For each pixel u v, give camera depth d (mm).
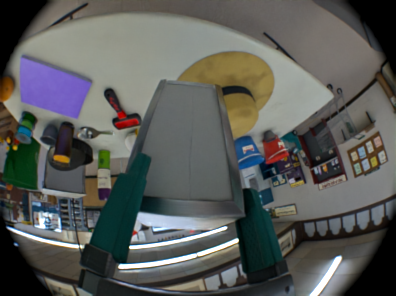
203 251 3877
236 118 360
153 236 5992
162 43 233
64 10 272
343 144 2419
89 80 246
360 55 757
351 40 613
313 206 3258
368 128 1502
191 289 1981
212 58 290
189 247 4558
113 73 262
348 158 2263
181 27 208
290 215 4108
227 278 2330
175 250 4372
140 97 362
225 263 2644
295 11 572
